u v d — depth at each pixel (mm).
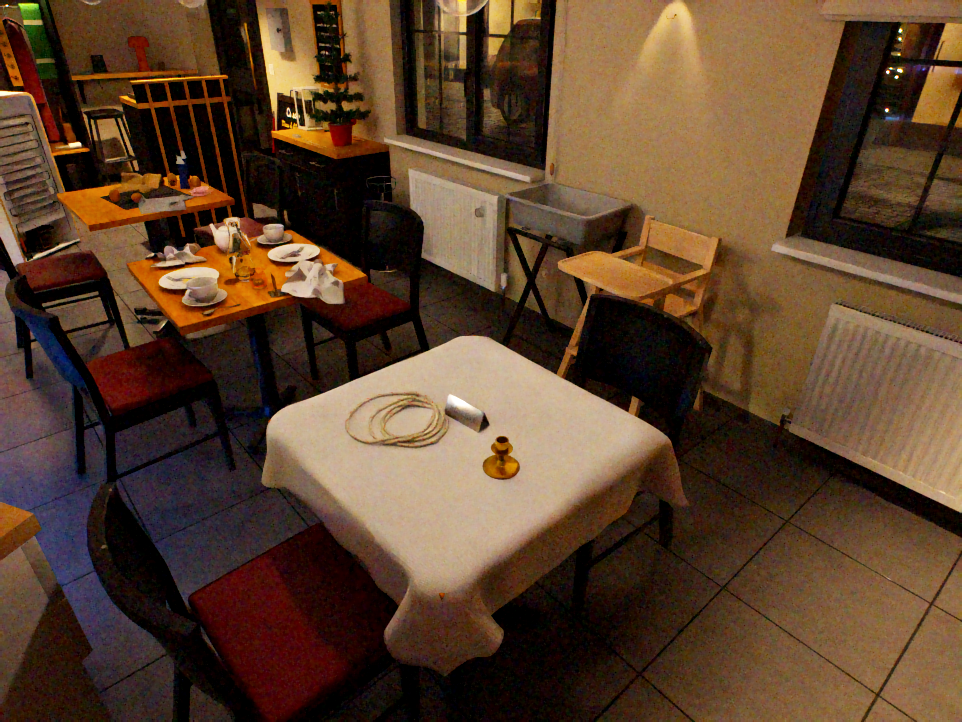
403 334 3499
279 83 5183
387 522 1209
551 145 3116
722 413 2846
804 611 1918
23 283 2057
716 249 2459
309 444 1412
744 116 2336
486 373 1719
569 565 2068
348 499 1266
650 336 1895
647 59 2562
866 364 2202
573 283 3316
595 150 2917
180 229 4639
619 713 1637
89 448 2584
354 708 1642
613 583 2005
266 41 5114
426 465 1375
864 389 2232
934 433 2104
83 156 6071
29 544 998
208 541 2145
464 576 1096
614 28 2632
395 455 1405
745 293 2570
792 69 2157
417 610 1095
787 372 2542
